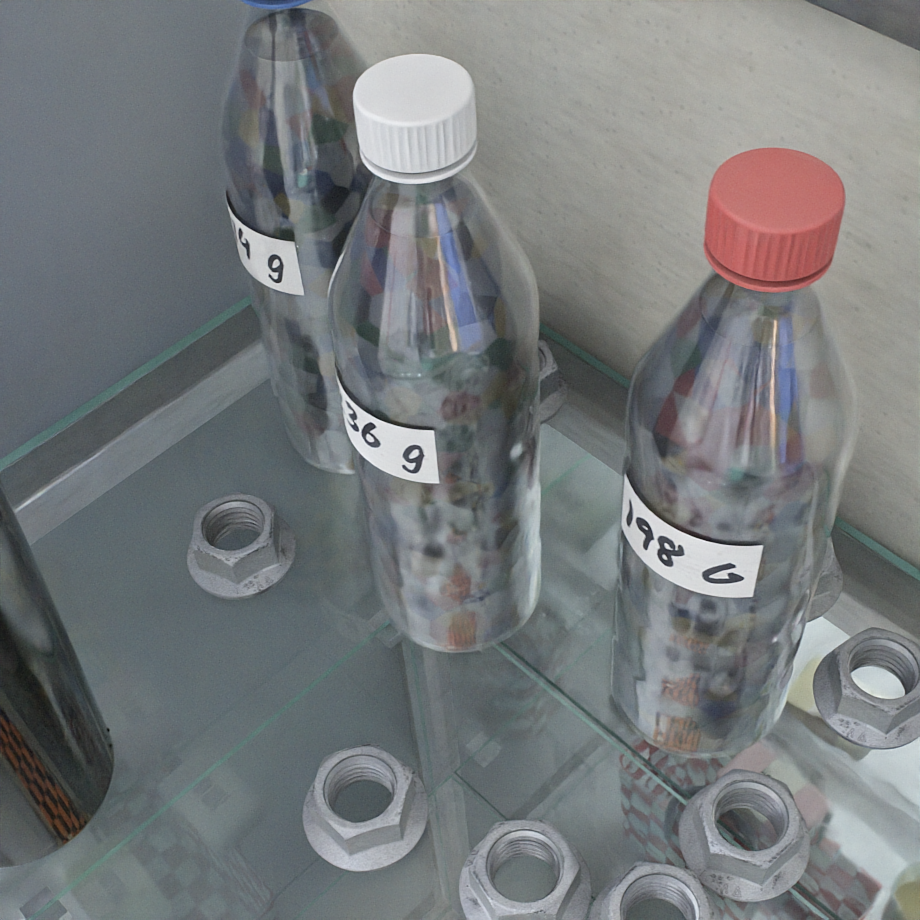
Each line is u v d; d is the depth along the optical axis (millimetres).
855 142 428
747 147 464
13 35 524
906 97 403
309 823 464
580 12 486
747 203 314
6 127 544
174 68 590
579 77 507
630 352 589
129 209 615
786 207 312
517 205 587
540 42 512
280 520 550
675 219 515
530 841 445
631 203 528
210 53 600
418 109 344
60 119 561
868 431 504
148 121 595
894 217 434
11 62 530
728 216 313
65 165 576
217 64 606
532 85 531
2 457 641
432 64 357
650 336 571
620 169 521
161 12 568
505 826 442
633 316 572
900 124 410
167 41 579
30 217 577
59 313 619
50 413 649
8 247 578
